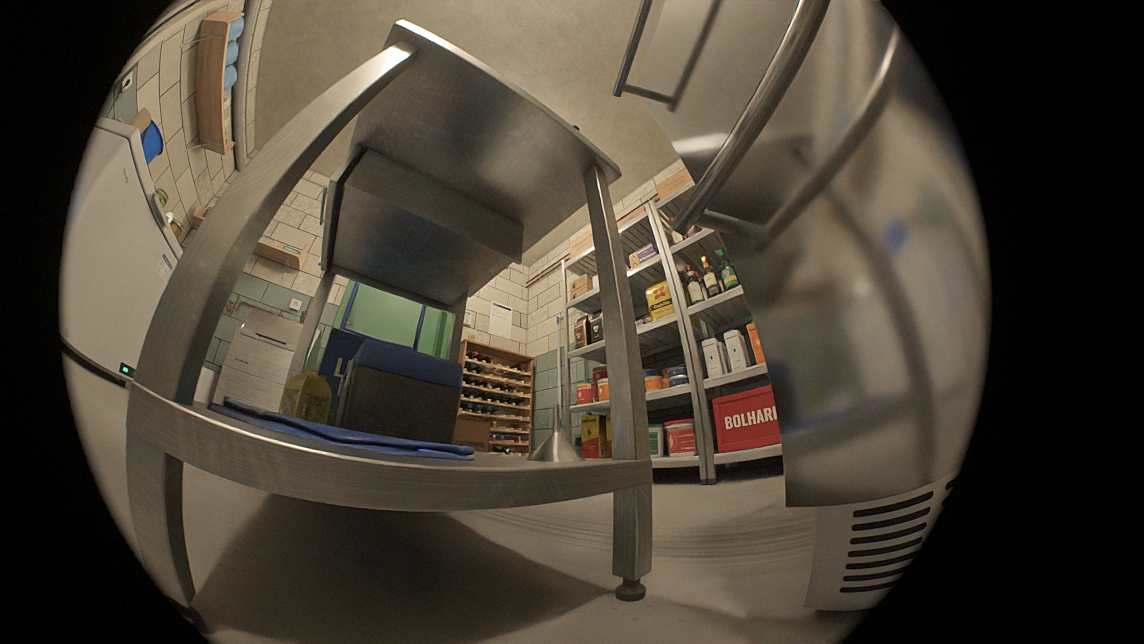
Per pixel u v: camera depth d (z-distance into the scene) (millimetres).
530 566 366
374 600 196
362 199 572
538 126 540
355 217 621
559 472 243
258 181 165
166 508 52
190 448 84
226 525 203
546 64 1647
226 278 144
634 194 2625
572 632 176
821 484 115
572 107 1943
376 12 1202
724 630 116
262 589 120
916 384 61
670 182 1777
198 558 90
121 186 282
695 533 441
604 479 273
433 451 271
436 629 167
